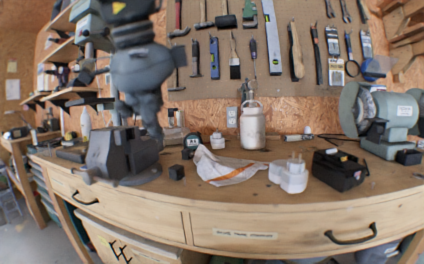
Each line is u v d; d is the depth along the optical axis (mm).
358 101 368
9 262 369
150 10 161
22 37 1159
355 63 609
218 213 278
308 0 628
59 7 864
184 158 512
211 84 842
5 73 1029
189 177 384
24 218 913
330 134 711
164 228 359
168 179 374
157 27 894
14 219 822
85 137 771
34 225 891
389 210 207
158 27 893
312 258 469
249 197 283
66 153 479
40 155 524
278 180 317
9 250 465
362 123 352
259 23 726
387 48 549
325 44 653
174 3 817
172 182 359
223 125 885
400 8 345
